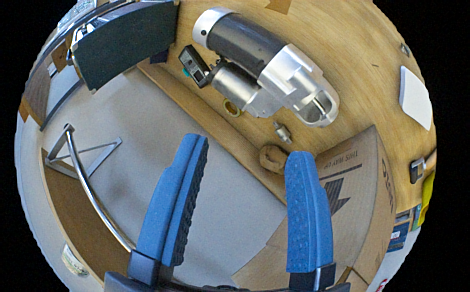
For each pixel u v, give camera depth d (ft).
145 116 1.499
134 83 1.612
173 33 0.986
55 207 0.323
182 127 1.567
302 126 0.968
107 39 0.506
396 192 0.445
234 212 1.387
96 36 0.394
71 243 0.285
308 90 0.406
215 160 1.531
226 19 0.475
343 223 0.359
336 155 0.748
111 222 0.551
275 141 1.288
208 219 1.303
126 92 1.537
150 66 1.628
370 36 0.191
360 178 0.426
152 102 1.581
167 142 1.468
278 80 0.547
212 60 1.084
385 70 0.245
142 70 1.599
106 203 1.057
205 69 1.155
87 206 0.793
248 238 1.315
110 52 0.633
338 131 0.754
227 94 0.825
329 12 0.275
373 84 0.371
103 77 0.758
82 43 0.326
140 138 1.402
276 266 0.451
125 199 1.147
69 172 0.756
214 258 1.160
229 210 1.383
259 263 0.547
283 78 0.528
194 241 1.188
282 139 1.075
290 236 0.166
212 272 1.088
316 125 0.653
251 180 1.550
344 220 0.365
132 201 1.164
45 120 0.776
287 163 0.247
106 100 1.420
